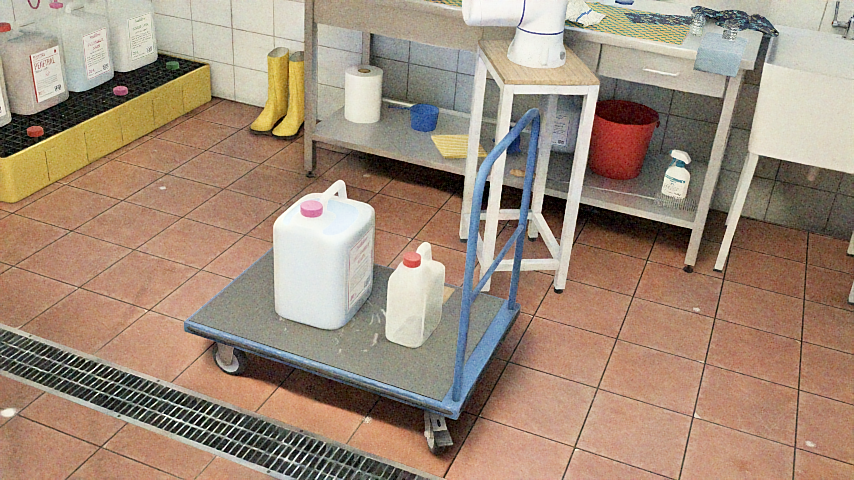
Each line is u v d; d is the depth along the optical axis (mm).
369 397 2695
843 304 3344
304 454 2498
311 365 2509
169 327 2939
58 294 3065
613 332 3083
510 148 3851
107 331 2899
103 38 4229
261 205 3734
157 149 4154
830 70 3424
